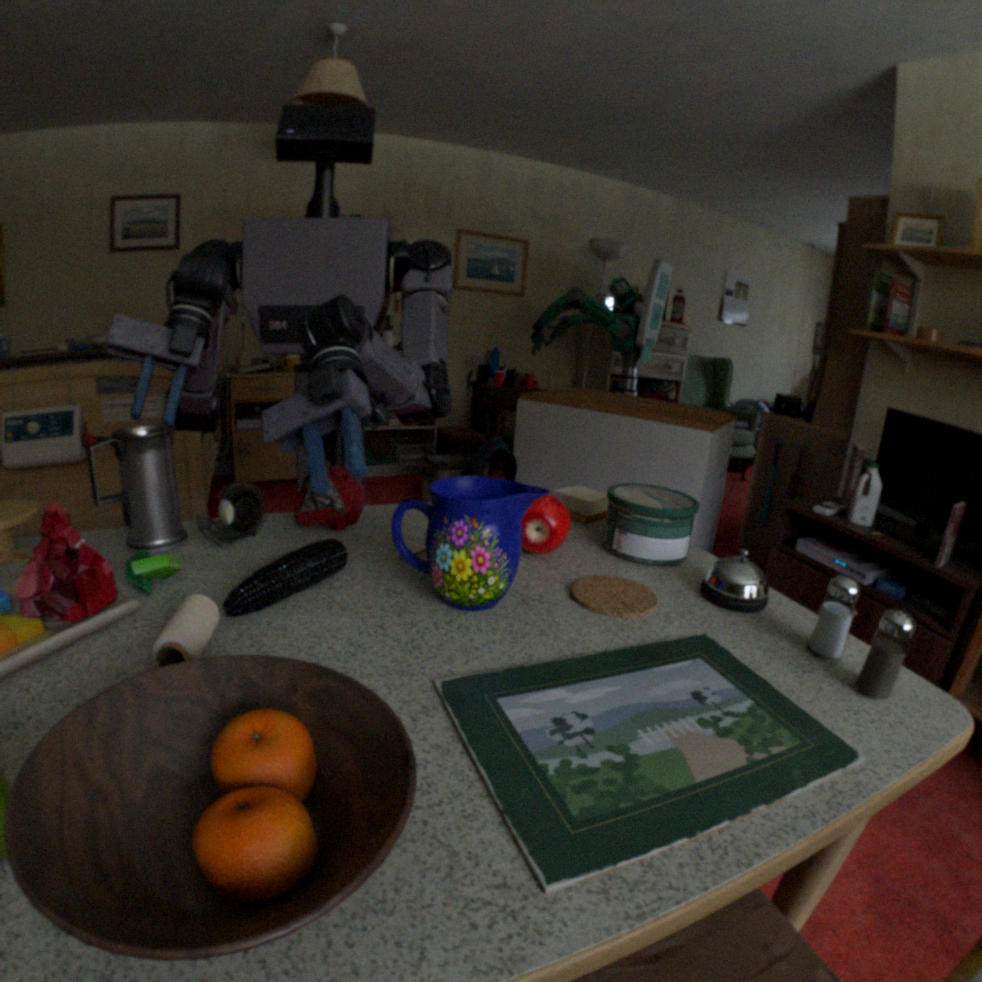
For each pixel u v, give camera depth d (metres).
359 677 0.468
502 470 4.335
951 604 1.579
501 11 1.709
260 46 1.912
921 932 0.959
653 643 0.552
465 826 0.333
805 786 0.372
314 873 0.263
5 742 0.328
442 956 0.251
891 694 0.495
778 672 0.524
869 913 1.021
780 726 0.438
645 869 0.310
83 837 0.241
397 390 0.833
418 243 1.049
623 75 2.199
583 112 2.737
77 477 1.594
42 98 1.930
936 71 1.379
